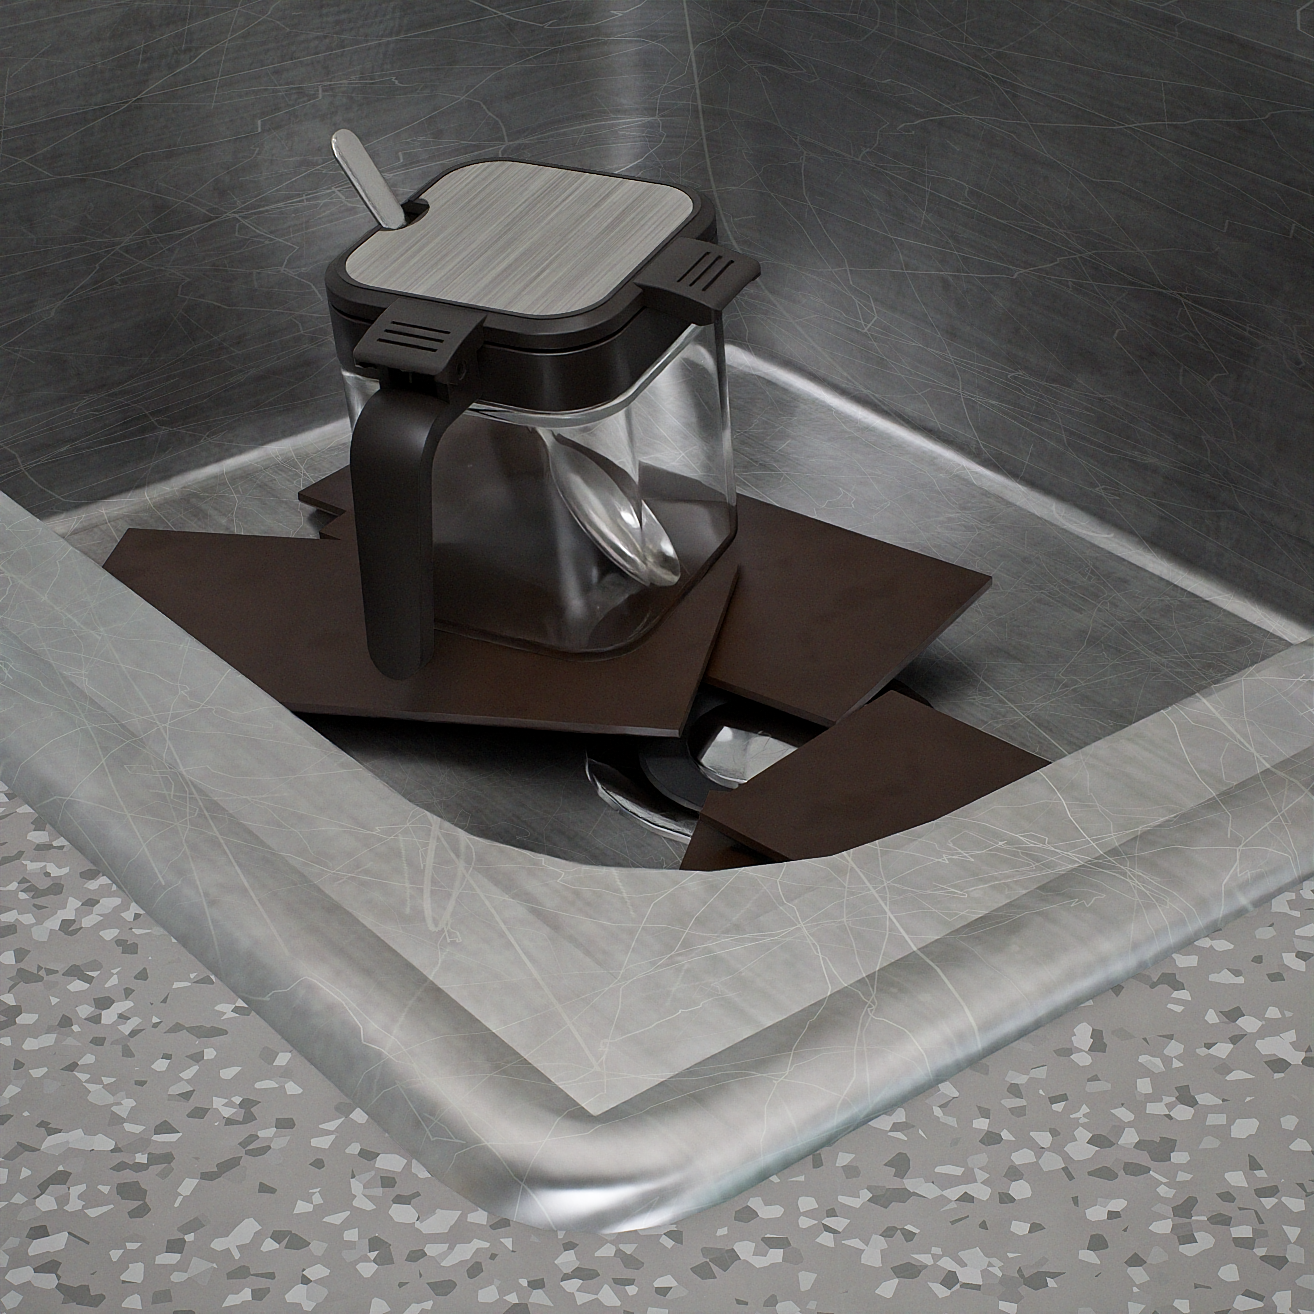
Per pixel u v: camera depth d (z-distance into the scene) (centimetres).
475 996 33.4
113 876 36.0
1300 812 36.1
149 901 35.4
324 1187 31.0
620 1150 30.8
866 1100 31.7
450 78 83.8
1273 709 38.5
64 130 76.7
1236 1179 30.8
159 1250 30.2
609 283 66.6
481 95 84.7
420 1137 31.3
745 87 86.0
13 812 37.4
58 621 41.3
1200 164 72.7
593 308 65.7
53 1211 30.7
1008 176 78.3
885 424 85.0
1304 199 70.4
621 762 69.3
